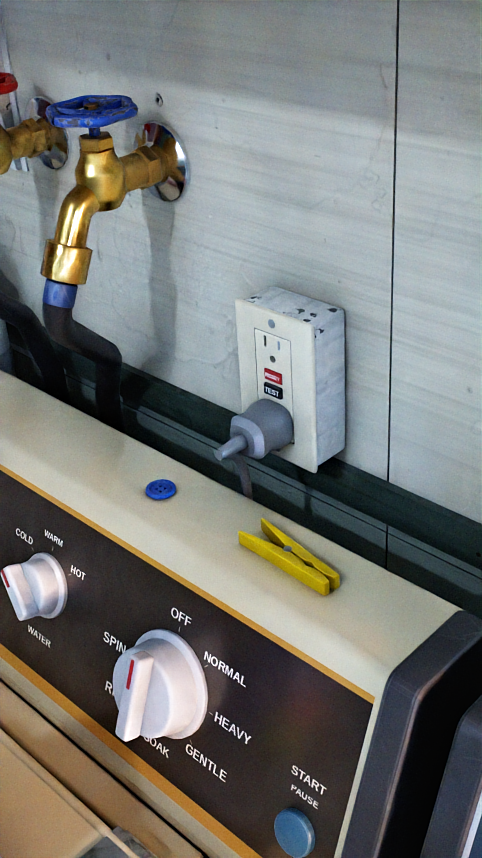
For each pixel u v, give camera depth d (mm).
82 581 711
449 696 552
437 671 537
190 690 630
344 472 730
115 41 723
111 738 703
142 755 682
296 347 662
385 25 559
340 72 594
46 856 636
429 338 629
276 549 620
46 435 771
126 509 683
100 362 786
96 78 755
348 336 678
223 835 634
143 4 688
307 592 599
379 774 546
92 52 746
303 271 683
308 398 674
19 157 807
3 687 790
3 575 721
